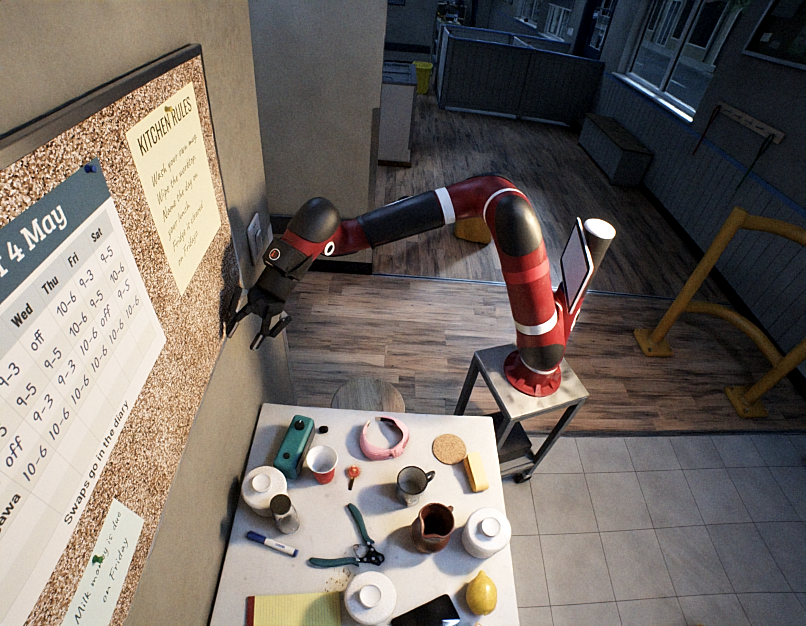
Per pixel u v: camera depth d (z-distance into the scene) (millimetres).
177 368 648
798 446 2083
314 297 2698
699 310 2353
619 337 2649
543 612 1468
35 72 328
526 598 1507
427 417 1268
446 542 935
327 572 923
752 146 2848
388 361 2364
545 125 5774
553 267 3156
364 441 1145
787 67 2553
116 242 458
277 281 830
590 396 2279
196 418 735
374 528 1012
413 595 899
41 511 346
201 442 806
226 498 961
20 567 322
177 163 588
